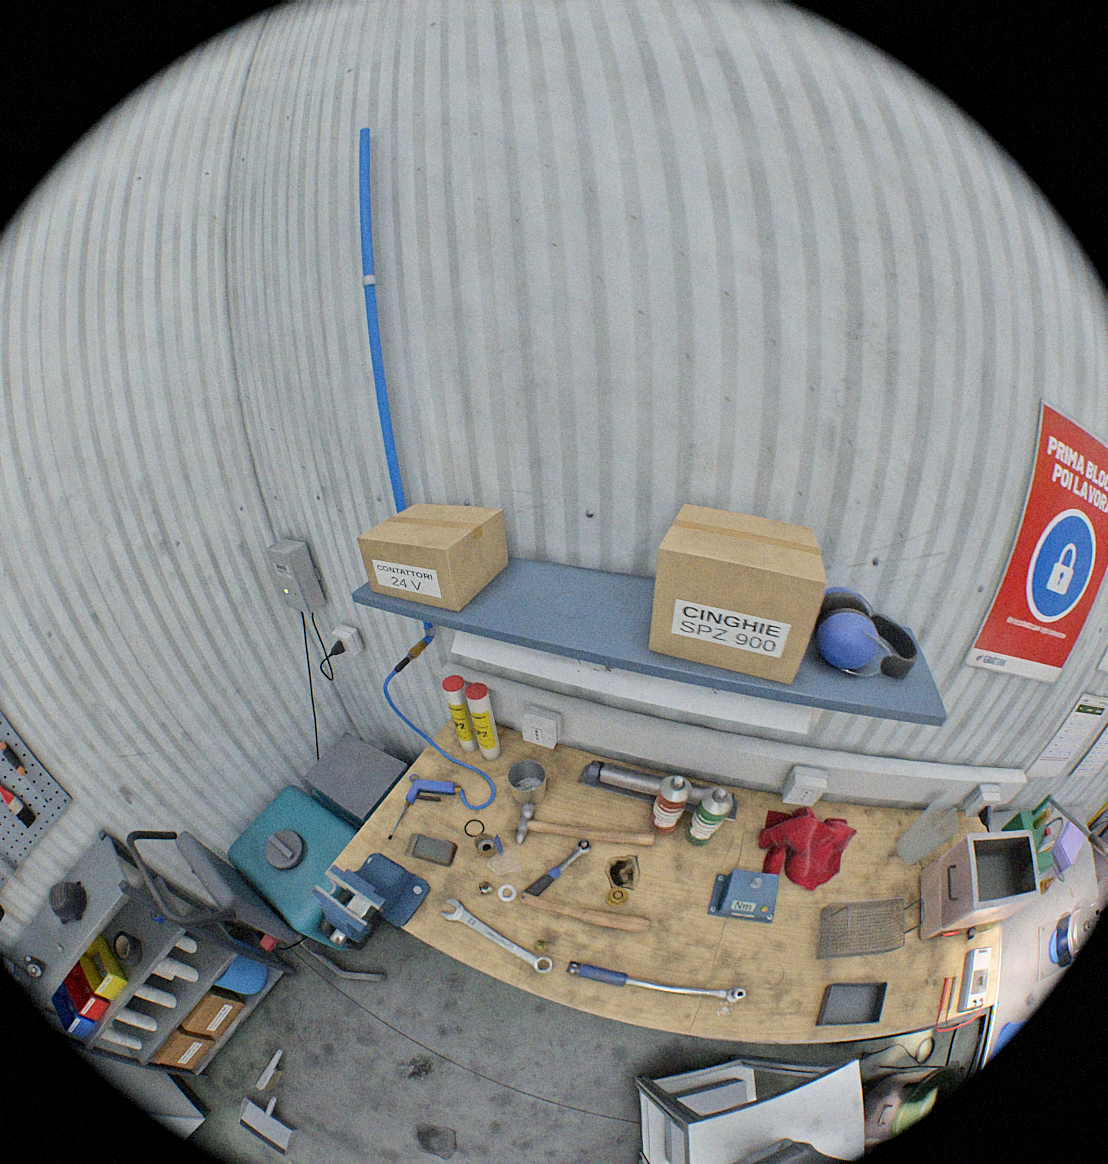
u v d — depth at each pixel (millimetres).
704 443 537
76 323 330
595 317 505
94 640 617
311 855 962
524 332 557
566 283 489
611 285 462
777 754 711
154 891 456
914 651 406
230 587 1054
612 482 633
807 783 645
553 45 184
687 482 581
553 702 915
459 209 455
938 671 500
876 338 331
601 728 873
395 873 671
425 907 663
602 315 496
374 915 1032
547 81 252
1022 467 269
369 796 1163
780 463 498
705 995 436
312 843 1000
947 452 347
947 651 476
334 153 413
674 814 728
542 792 888
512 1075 675
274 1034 646
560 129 320
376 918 1103
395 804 894
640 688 569
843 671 444
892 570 480
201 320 696
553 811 872
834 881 574
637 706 871
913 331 295
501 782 952
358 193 471
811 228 289
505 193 422
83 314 338
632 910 639
